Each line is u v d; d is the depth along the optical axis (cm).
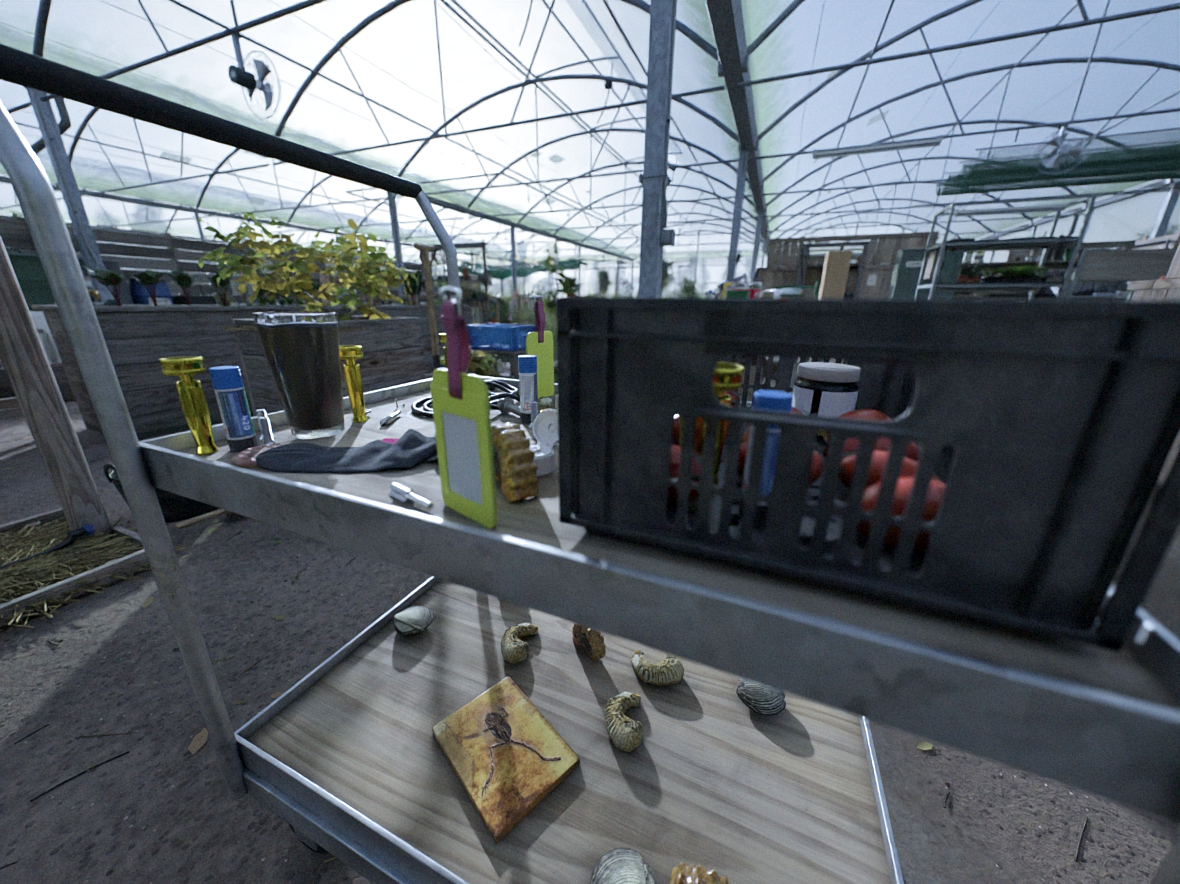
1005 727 18.5
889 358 20.5
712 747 57.9
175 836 64.2
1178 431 17.9
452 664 70.6
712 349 23.6
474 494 32.5
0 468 197.8
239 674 91.4
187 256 623.9
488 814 49.1
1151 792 17.0
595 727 60.4
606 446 28.2
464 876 44.8
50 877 59.7
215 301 614.8
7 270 112.3
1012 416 19.9
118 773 72.5
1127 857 63.2
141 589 117.6
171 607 47.8
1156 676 20.1
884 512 23.2
